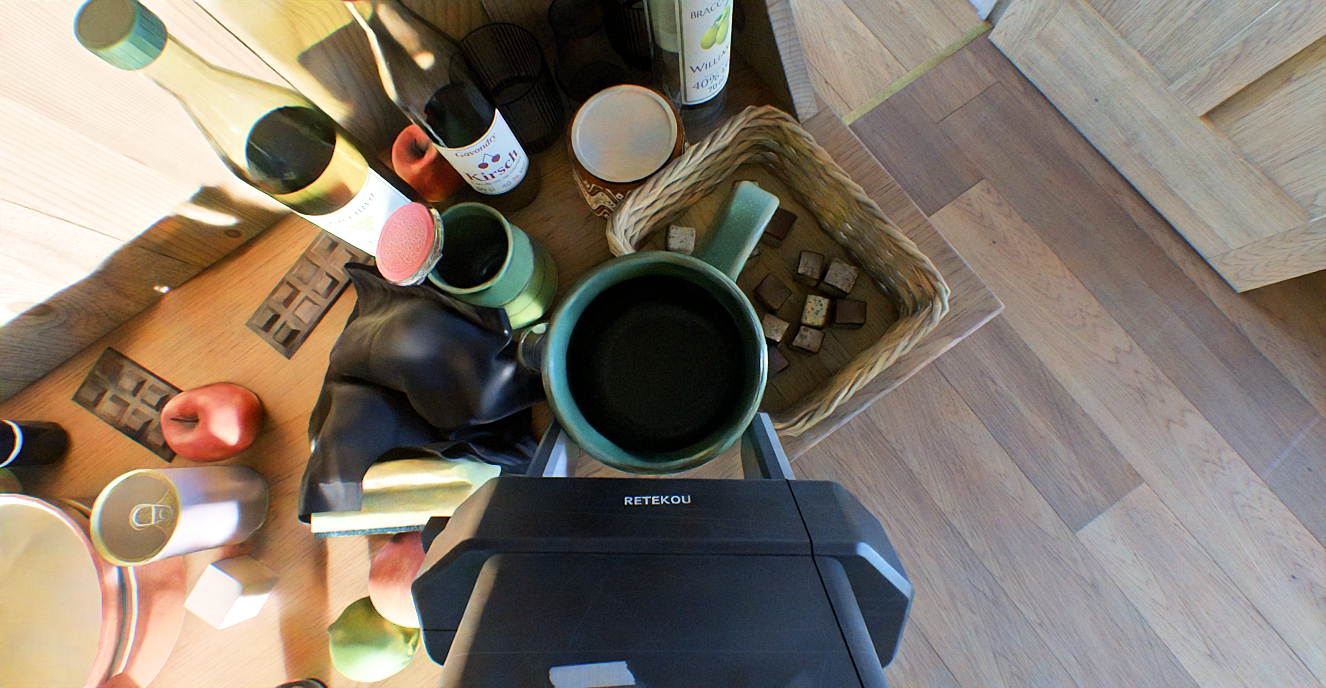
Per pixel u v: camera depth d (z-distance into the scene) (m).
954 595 1.253
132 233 0.486
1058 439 1.296
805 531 0.126
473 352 0.447
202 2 0.375
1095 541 1.253
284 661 0.491
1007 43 1.440
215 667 0.494
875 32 1.516
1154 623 1.216
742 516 0.130
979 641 1.233
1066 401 1.310
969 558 1.265
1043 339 1.340
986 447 1.305
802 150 0.468
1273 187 1.126
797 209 0.523
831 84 1.498
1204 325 1.319
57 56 0.353
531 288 0.473
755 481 0.142
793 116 0.547
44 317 0.504
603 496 0.135
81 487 0.533
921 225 0.520
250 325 0.547
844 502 0.136
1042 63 1.391
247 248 0.566
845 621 0.107
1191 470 1.265
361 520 0.425
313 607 0.498
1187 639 1.206
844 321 0.478
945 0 1.518
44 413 0.550
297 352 0.542
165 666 0.498
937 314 0.426
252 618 0.500
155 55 0.276
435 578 0.125
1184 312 1.327
